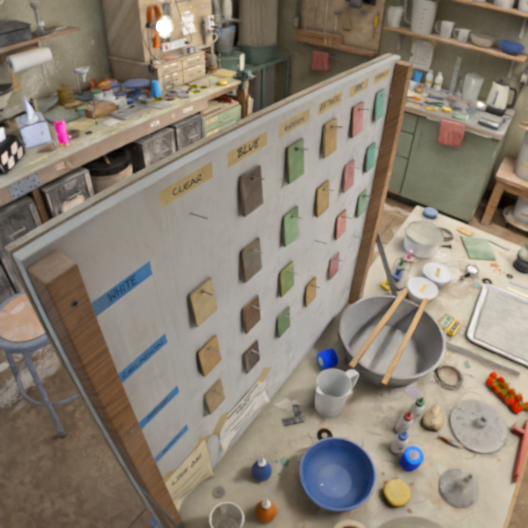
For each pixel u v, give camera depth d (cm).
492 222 335.9
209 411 86.4
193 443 89.0
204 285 65.9
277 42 402.3
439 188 317.8
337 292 136.7
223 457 109.5
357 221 123.6
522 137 316.5
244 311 81.9
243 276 75.5
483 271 169.9
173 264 58.1
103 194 46.3
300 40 373.5
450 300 156.6
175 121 270.9
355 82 83.7
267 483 104.4
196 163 53.5
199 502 100.0
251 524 96.3
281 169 72.8
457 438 113.1
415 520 86.0
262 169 67.6
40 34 226.2
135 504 167.2
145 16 258.1
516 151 325.6
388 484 101.6
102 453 183.9
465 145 287.2
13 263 39.8
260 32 365.5
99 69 291.8
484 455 109.5
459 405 121.1
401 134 312.6
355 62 359.4
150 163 266.9
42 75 257.2
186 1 279.6
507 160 325.6
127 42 274.7
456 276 167.1
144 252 52.1
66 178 221.2
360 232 131.1
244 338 88.9
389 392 126.0
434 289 154.2
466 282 164.5
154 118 254.7
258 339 95.7
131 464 64.1
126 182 48.4
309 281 109.0
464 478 98.8
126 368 58.3
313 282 109.7
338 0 341.9
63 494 167.7
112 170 240.1
